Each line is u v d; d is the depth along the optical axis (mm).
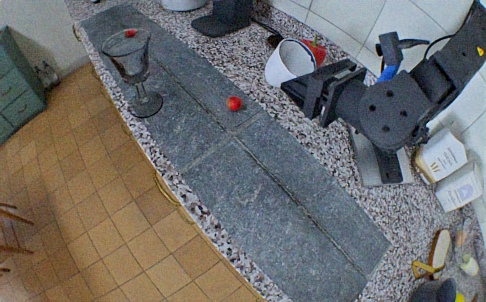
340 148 376
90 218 1070
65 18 1331
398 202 307
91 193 1157
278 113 415
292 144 376
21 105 1226
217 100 424
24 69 1170
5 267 725
